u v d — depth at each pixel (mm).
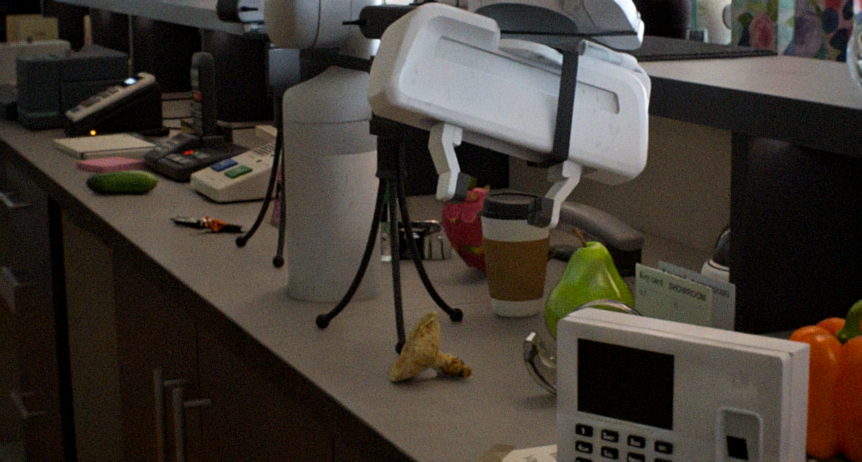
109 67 2890
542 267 1437
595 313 980
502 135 1041
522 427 1125
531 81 1059
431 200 2068
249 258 1714
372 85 1029
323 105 1476
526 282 1429
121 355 1949
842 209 1386
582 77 1075
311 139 1484
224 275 1630
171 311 1681
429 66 1023
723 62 1538
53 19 3937
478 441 1095
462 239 1589
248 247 1774
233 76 2907
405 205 1376
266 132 2666
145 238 1831
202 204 2055
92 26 3820
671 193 1777
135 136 2654
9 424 3437
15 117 3020
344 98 1478
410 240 1385
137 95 2726
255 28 1692
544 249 1433
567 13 1057
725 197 1677
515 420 1142
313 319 1444
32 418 2725
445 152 1028
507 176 2153
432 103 1019
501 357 1310
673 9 3535
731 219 1363
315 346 1350
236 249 1763
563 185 1065
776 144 1345
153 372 1789
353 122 1488
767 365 882
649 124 1808
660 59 1556
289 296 1535
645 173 1825
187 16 2857
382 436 1108
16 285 2509
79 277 2396
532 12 1122
